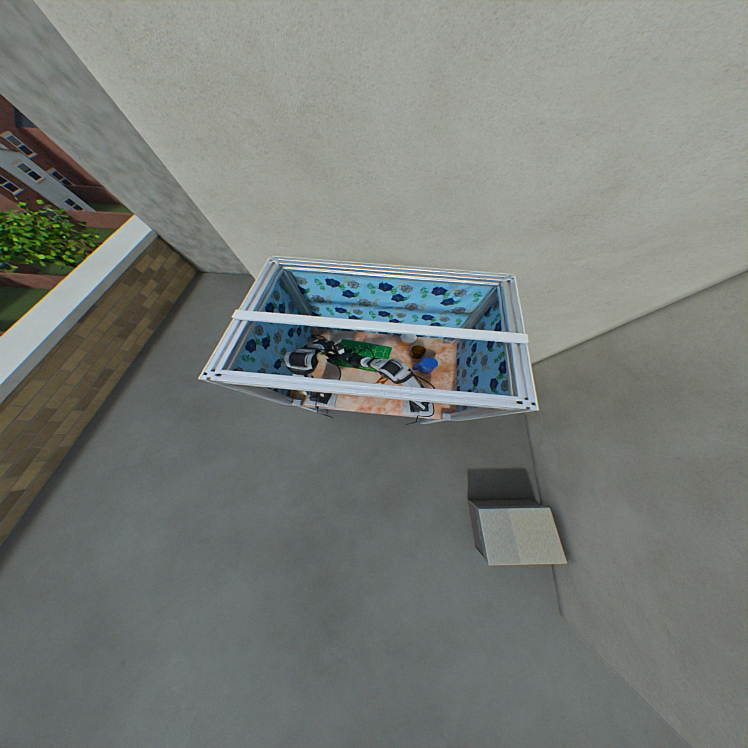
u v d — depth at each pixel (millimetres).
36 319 1490
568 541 1273
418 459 1631
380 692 1127
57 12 355
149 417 1740
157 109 459
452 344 1275
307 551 1379
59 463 1578
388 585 1313
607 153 476
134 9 348
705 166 486
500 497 1529
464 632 1229
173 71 407
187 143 512
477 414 768
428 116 441
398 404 1107
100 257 1778
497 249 735
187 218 1825
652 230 635
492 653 1194
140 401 1797
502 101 414
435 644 1206
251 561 1352
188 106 451
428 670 1163
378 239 731
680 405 869
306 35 360
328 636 1213
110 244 1853
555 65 371
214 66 398
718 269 750
